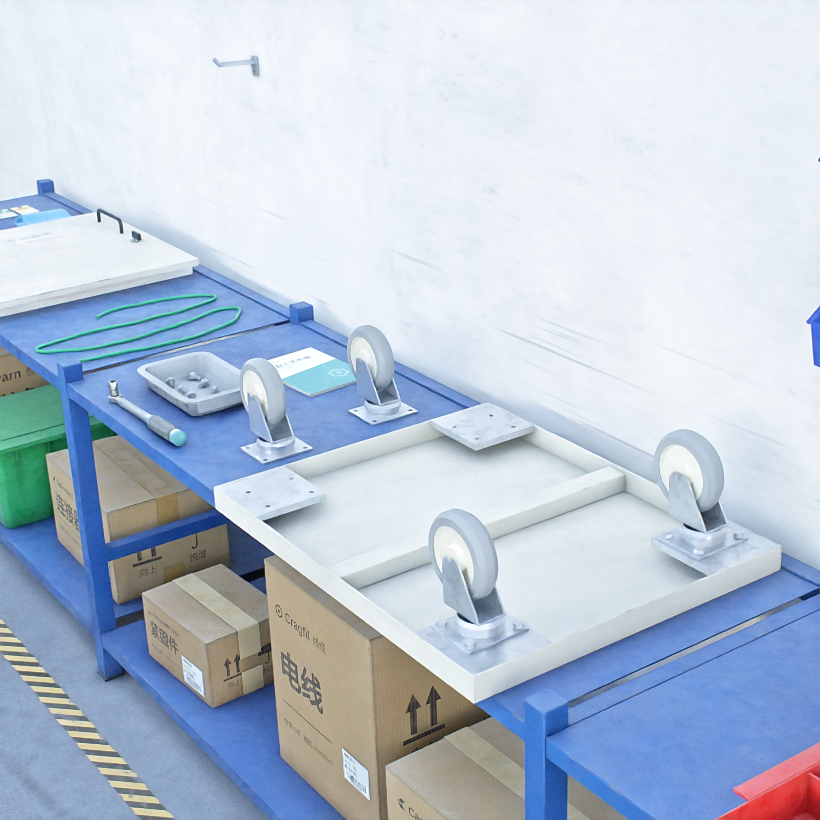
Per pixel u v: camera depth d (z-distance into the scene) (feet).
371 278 10.186
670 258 7.660
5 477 11.786
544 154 8.297
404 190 9.569
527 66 8.227
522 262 8.717
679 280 7.645
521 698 6.197
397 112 9.410
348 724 8.121
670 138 7.440
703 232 7.413
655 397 8.032
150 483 10.918
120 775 9.576
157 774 9.573
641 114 7.570
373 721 7.856
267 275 11.463
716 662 6.394
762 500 7.545
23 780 9.565
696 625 6.677
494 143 8.653
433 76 8.989
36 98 14.619
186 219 12.432
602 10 7.616
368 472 8.257
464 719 8.241
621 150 7.763
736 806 5.503
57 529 11.709
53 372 9.888
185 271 11.736
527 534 7.515
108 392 9.523
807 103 6.663
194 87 11.692
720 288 7.413
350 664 7.906
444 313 9.542
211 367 9.659
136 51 12.418
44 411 12.294
